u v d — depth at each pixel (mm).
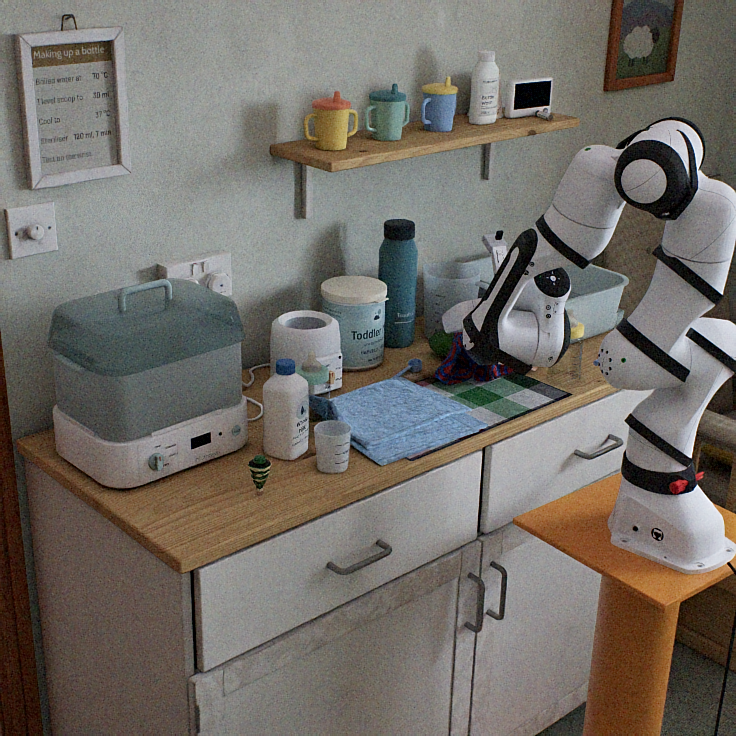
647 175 1722
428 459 2030
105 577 1949
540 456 2257
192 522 1813
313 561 1909
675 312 1850
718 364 1919
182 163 2148
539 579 2392
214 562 1765
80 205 2033
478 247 2779
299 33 2235
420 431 2097
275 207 2327
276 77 2231
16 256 1972
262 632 1879
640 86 3013
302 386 1980
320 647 1988
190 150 2151
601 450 2333
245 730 1924
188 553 1731
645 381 1892
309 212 2368
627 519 2022
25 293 2014
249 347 2394
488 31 2578
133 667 1954
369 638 2072
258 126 2238
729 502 2737
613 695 2151
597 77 2884
